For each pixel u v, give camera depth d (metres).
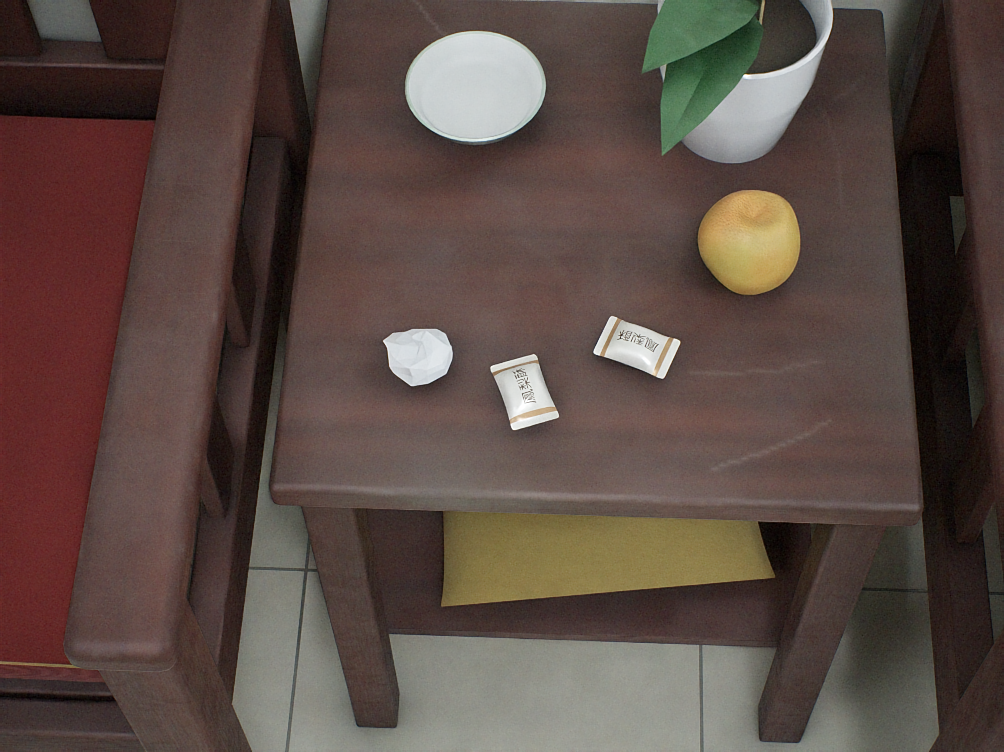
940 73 1.513
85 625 1.117
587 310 1.329
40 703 1.338
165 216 1.272
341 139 1.411
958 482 1.415
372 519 1.676
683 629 1.618
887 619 1.791
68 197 1.509
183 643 1.184
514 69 1.423
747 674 1.764
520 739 1.733
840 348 1.310
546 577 1.582
